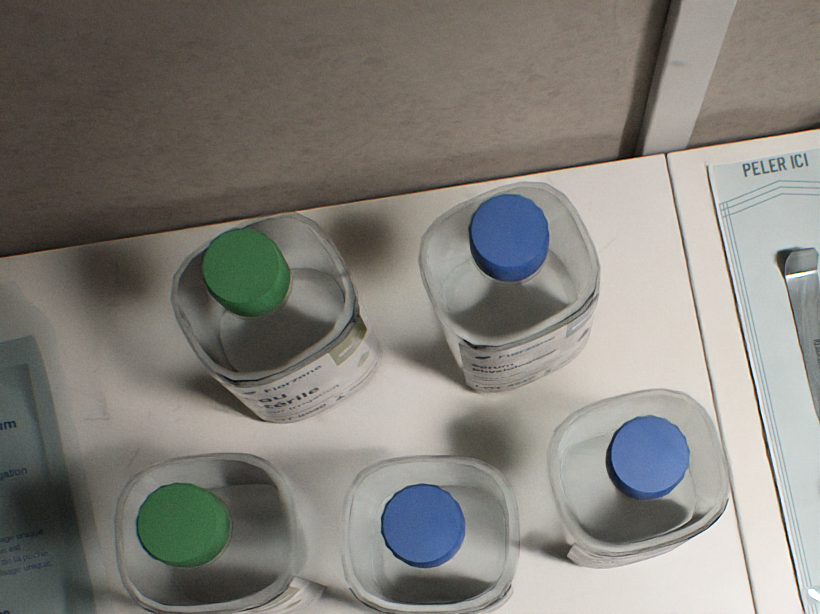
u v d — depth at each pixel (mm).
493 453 625
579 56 553
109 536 612
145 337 626
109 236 662
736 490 628
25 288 626
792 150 651
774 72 607
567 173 645
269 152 594
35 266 628
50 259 629
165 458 618
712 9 505
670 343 636
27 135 534
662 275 640
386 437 624
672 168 648
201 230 634
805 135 653
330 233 636
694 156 649
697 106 600
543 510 623
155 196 621
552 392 630
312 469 621
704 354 642
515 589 617
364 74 534
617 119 629
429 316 633
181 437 620
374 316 632
